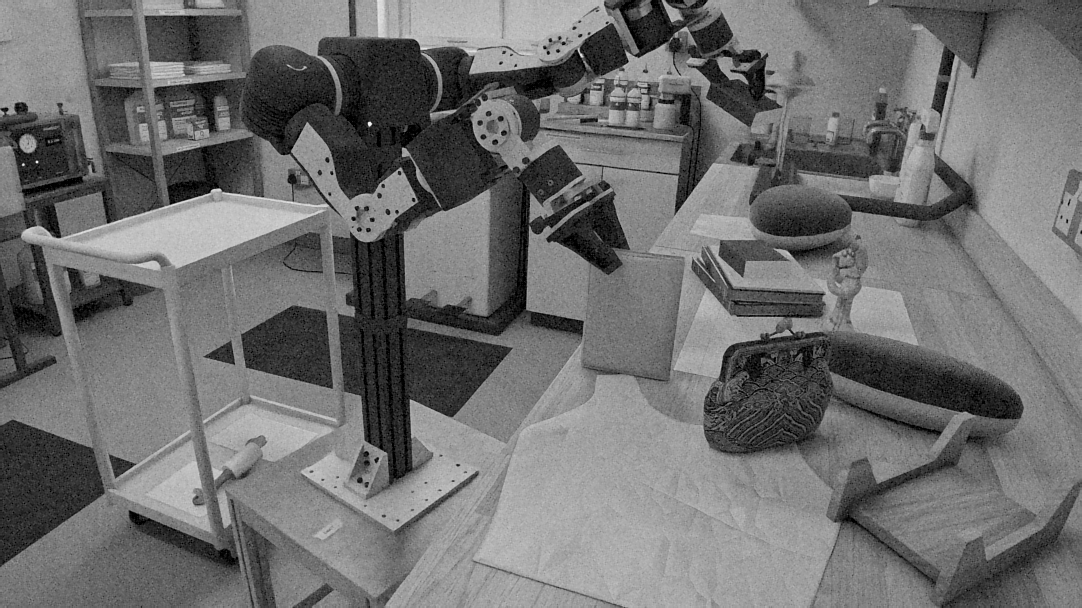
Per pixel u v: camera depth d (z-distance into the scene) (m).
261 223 1.693
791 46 2.698
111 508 1.819
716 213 1.477
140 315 2.996
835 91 2.698
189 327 2.905
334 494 1.203
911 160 1.423
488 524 0.544
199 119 3.413
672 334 0.750
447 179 0.766
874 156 2.347
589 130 2.609
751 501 0.579
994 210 1.225
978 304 1.036
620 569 0.502
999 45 1.333
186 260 1.427
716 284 1.005
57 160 2.706
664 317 0.744
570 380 0.768
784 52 2.715
